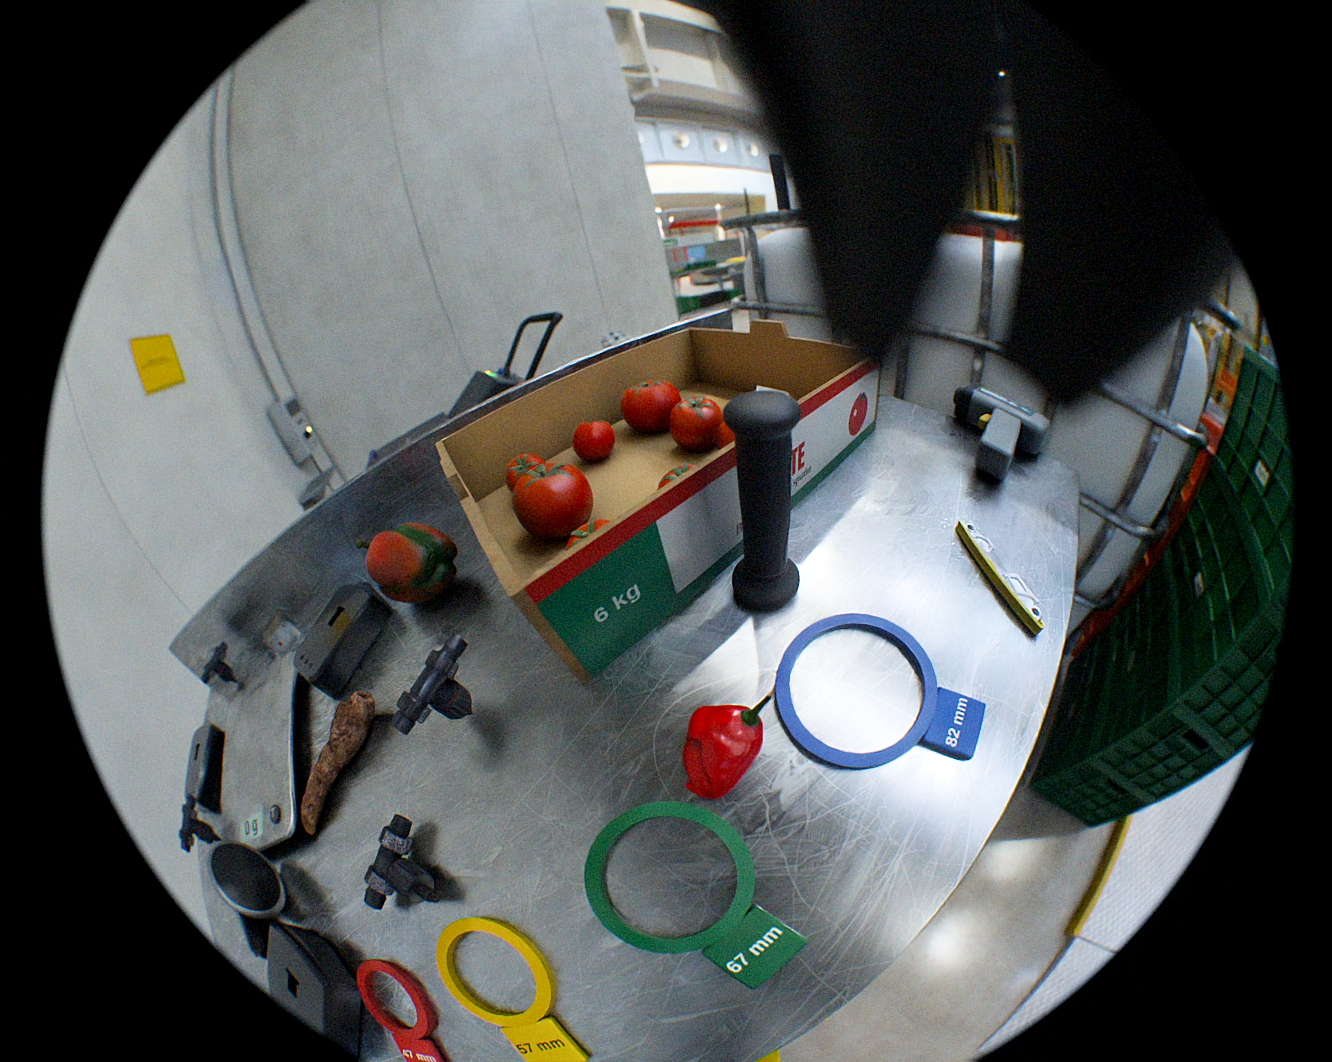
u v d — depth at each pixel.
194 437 0.471
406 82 0.760
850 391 0.296
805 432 0.267
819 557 0.257
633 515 0.185
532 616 0.167
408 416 2.003
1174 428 0.168
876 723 0.158
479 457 0.391
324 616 0.256
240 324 0.804
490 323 2.092
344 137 0.780
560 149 1.690
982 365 0.471
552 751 0.180
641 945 0.087
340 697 0.217
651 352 0.487
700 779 0.148
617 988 0.069
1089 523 0.394
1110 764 0.263
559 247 2.108
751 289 0.830
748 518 0.197
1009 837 0.423
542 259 2.085
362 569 0.361
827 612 0.220
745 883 0.107
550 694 0.211
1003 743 0.120
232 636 0.246
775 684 0.186
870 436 0.368
